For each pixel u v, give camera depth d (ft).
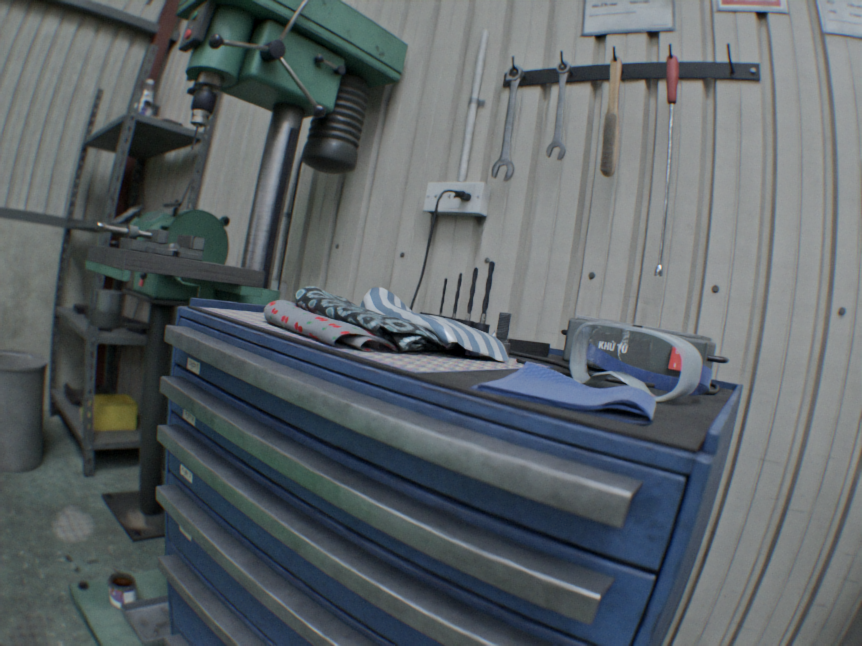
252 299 3.628
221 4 2.966
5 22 5.495
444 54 4.108
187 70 3.063
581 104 3.323
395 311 2.173
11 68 5.907
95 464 5.977
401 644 1.352
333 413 1.422
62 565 3.541
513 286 3.579
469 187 3.698
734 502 2.526
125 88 7.918
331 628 1.452
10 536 3.545
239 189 5.888
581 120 3.319
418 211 4.140
